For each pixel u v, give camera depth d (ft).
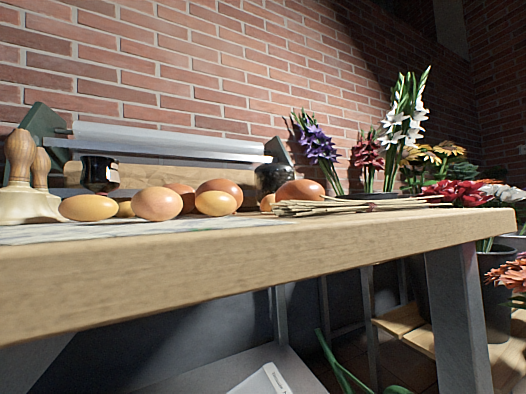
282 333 2.200
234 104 2.478
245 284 0.280
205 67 2.359
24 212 0.699
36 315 0.190
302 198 0.832
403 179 3.856
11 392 0.464
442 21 6.219
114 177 1.220
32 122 1.230
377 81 3.758
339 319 2.905
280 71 2.820
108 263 0.217
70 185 1.295
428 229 0.485
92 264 0.211
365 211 0.748
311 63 3.085
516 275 1.122
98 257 0.213
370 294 1.951
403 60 4.188
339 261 0.356
